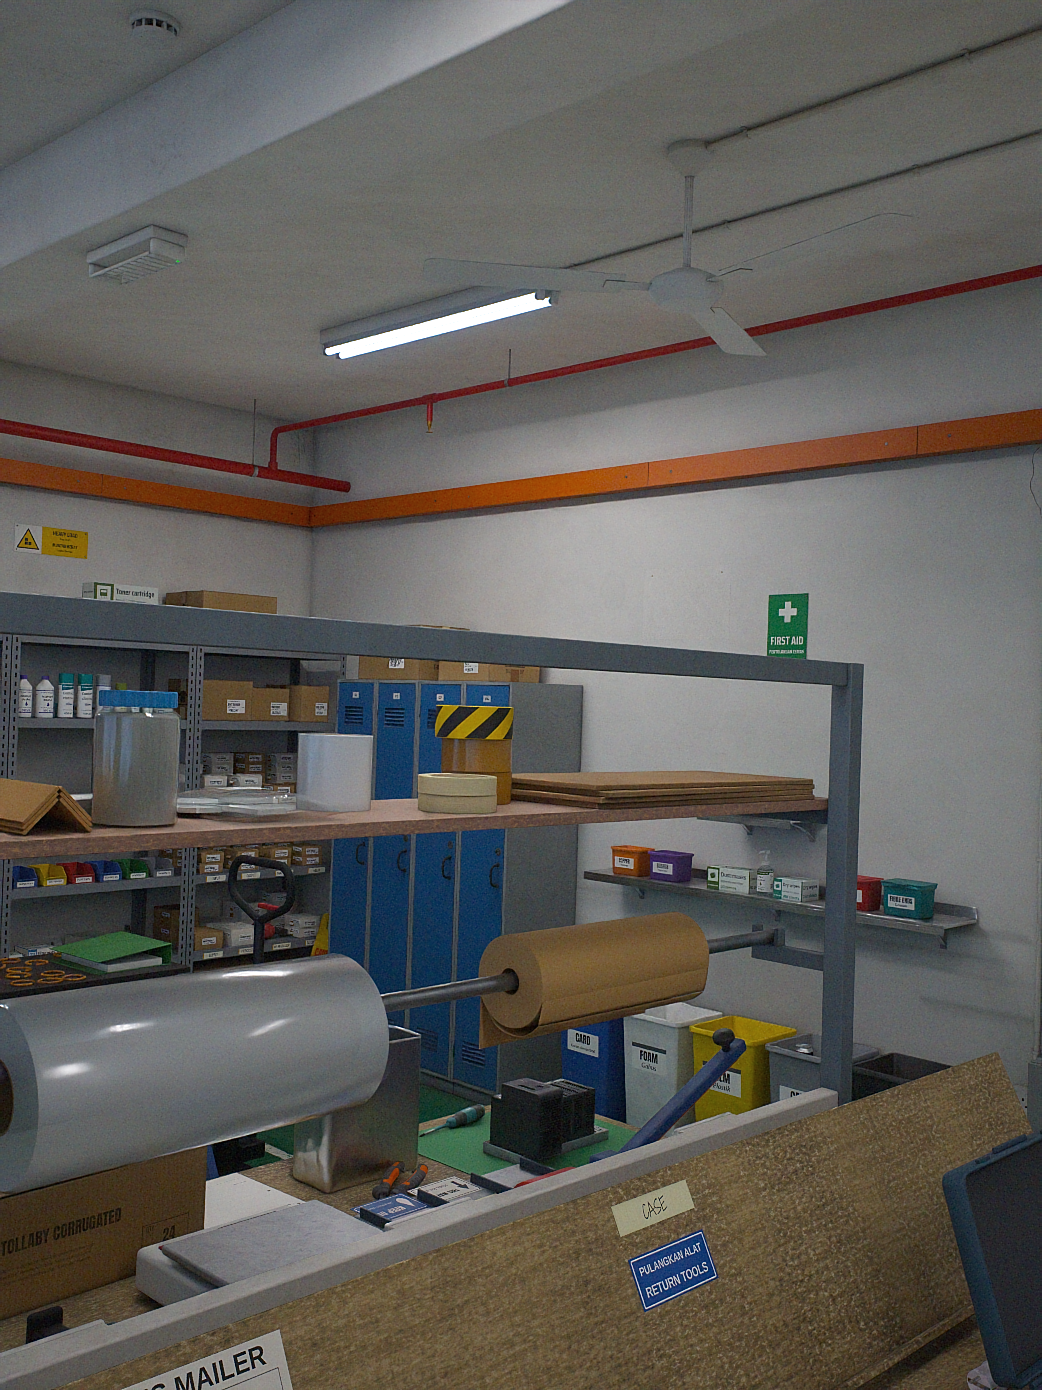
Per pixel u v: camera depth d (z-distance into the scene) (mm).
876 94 3194
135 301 5152
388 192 3955
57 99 3427
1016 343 4591
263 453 7160
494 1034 2047
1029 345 4559
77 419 6413
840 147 3547
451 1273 1475
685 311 3621
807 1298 1822
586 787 1951
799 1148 1955
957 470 4726
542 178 3811
